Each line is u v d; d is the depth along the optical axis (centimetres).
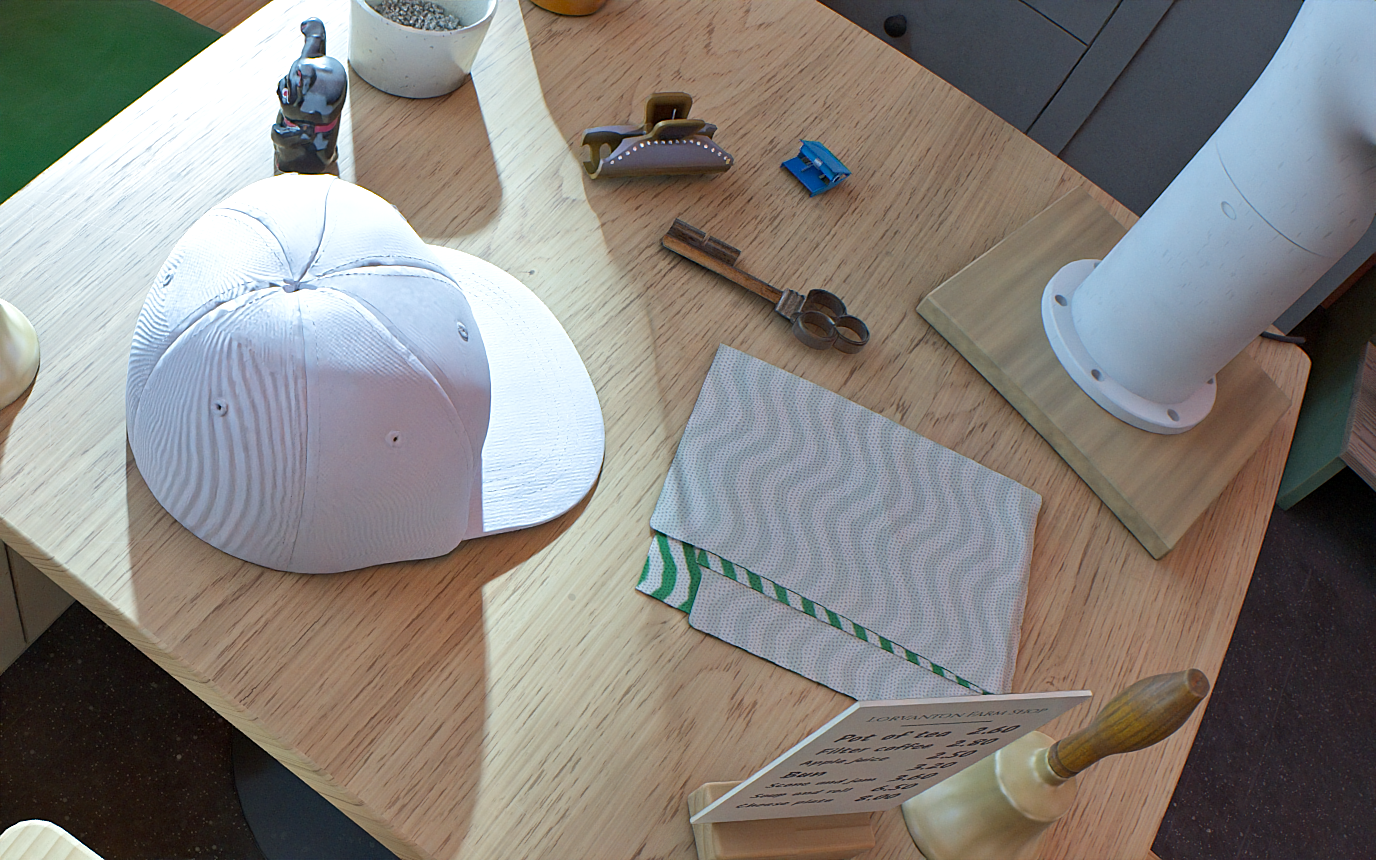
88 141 69.7
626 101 72.4
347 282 52.0
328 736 56.0
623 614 58.7
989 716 41.0
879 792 49.8
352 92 71.8
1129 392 62.3
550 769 55.6
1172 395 61.3
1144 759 56.4
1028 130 156.1
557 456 61.2
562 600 58.9
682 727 56.6
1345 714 138.9
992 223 70.1
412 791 55.1
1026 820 50.0
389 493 53.3
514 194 68.9
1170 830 132.3
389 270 52.6
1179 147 139.1
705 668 57.7
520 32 74.6
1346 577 147.4
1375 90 40.2
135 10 104.7
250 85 71.8
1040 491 62.4
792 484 61.3
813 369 64.8
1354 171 44.7
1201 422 63.0
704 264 66.4
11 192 95.8
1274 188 47.8
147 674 137.1
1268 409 63.8
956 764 46.5
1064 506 62.1
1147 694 42.3
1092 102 144.0
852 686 57.3
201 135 70.0
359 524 54.7
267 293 51.9
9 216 67.3
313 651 57.6
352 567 58.3
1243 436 62.8
